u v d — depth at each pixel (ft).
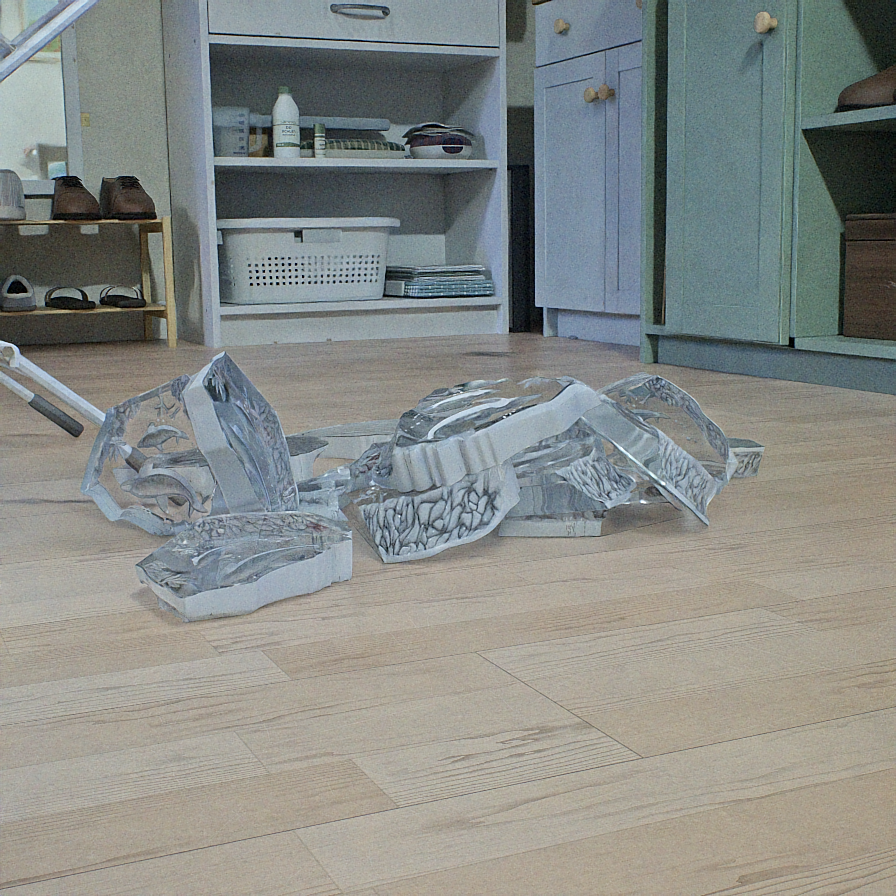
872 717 2.168
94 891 1.627
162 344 10.480
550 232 10.280
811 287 6.936
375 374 7.856
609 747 2.059
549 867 1.670
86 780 1.965
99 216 9.804
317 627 2.725
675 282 7.749
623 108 9.206
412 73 11.575
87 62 10.569
